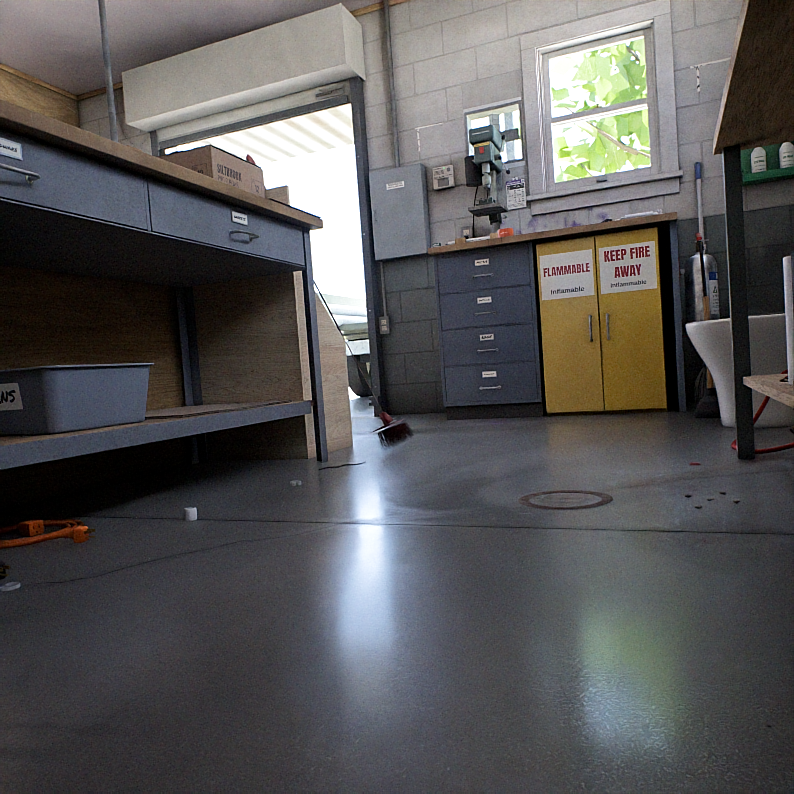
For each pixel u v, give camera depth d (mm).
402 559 1078
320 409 2328
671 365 3776
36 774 544
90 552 1278
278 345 2464
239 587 995
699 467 1701
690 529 1130
